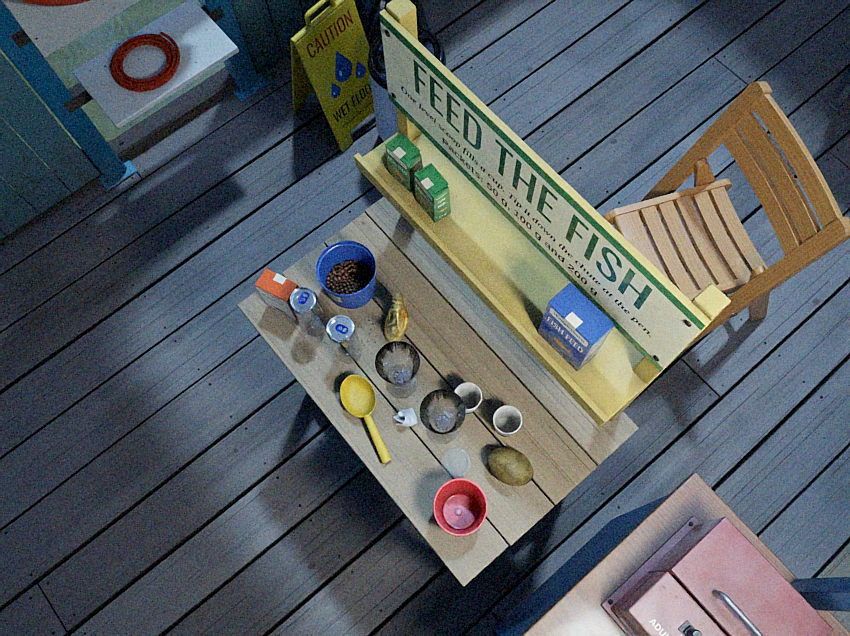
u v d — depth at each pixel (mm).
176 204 2663
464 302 1670
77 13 2094
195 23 2293
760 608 1229
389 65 1270
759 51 2861
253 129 2771
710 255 2091
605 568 1408
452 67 2854
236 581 2206
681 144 2719
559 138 2735
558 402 1585
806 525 2238
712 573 1250
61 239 2620
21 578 2218
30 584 2218
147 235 2620
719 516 1438
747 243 2112
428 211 1396
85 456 2346
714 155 2700
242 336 2480
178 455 2341
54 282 2562
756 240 2574
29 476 2326
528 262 1375
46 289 2553
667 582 1257
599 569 1408
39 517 2280
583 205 1041
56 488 2323
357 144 2741
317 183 2684
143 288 2549
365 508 2276
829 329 2455
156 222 2639
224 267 2571
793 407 2366
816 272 2528
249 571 2216
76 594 2201
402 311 1600
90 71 2234
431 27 2927
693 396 2383
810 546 2216
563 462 1540
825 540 2221
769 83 2806
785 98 2781
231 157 2729
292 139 2753
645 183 2663
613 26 2914
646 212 2124
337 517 2268
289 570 2215
